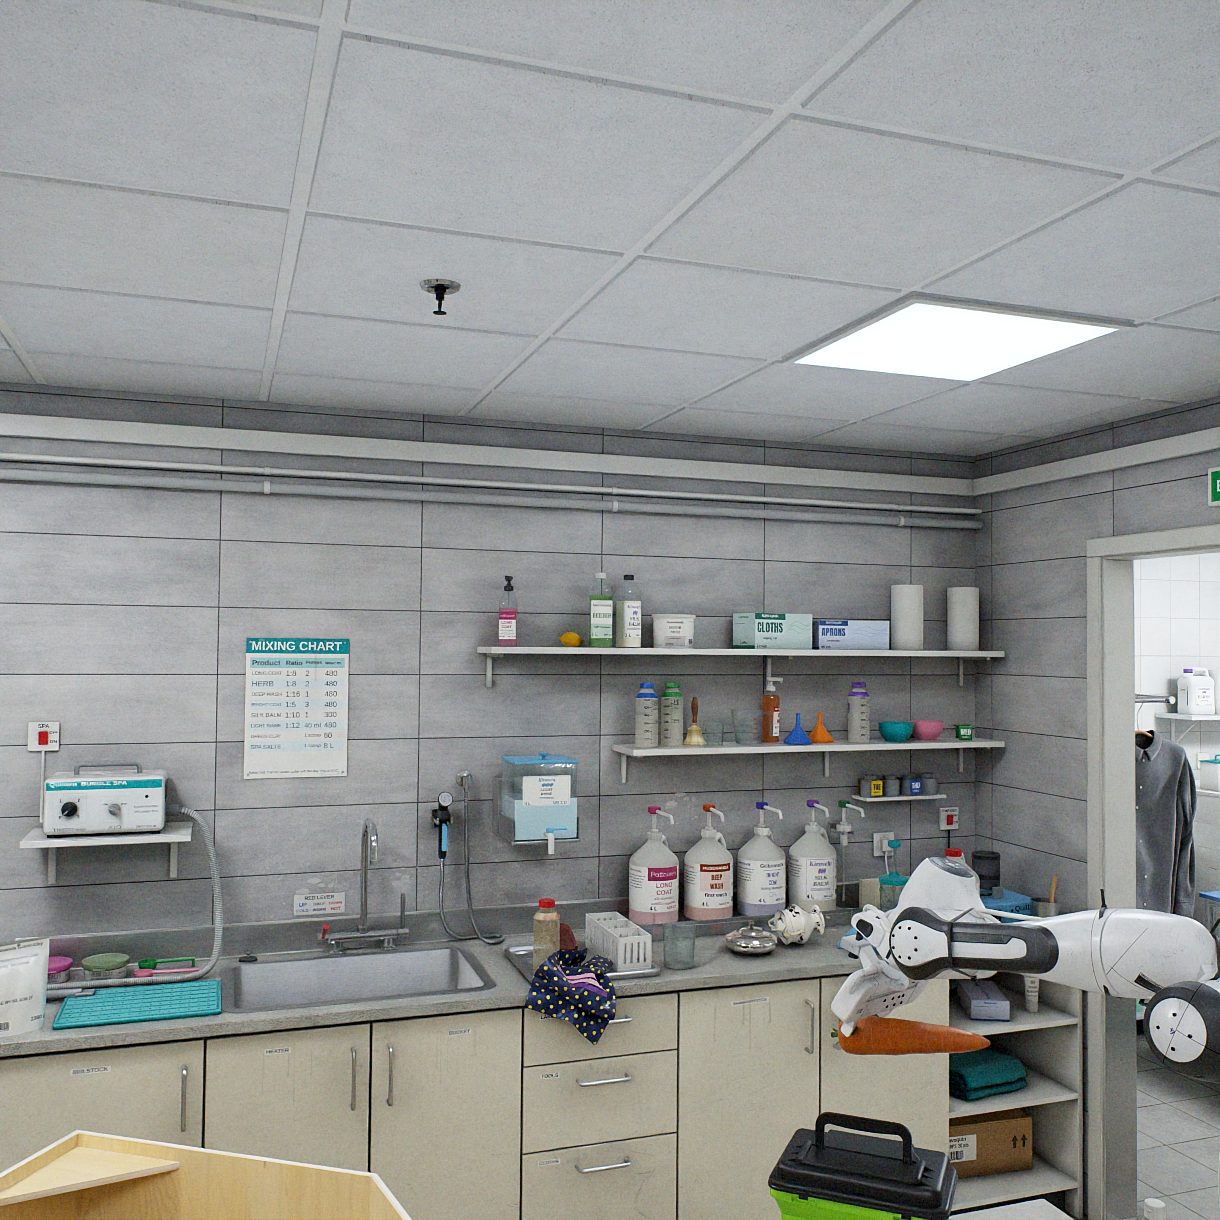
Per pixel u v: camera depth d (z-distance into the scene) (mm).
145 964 3155
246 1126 2785
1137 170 1703
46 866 3191
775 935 3637
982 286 2256
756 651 3711
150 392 3287
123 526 3281
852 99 1492
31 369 3050
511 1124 3004
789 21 1307
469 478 3623
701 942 3542
